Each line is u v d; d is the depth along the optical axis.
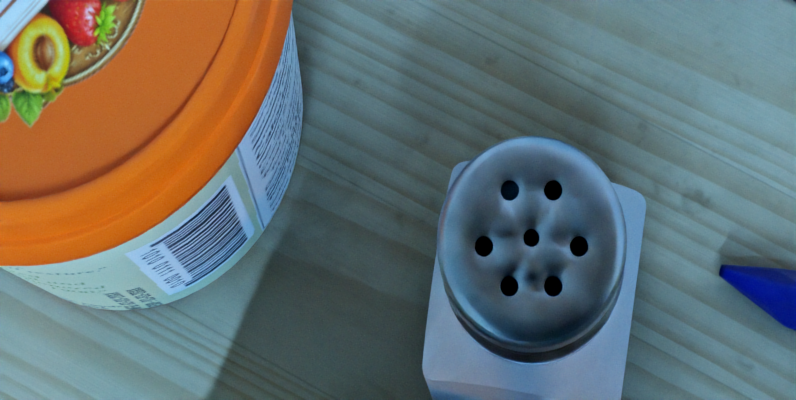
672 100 0.518
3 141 0.413
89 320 0.518
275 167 0.490
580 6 0.525
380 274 0.514
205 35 0.414
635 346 0.505
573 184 0.417
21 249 0.413
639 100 0.518
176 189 0.414
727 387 0.501
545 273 0.413
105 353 0.516
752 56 0.518
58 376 0.516
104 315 0.518
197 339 0.515
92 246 0.415
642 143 0.516
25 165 0.411
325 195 0.520
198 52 0.413
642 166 0.515
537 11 0.526
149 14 0.416
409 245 0.515
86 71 0.414
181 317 0.516
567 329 0.411
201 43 0.413
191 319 0.516
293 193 0.521
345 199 0.519
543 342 0.411
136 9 0.416
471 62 0.524
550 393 0.440
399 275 0.514
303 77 0.527
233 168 0.446
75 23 0.417
